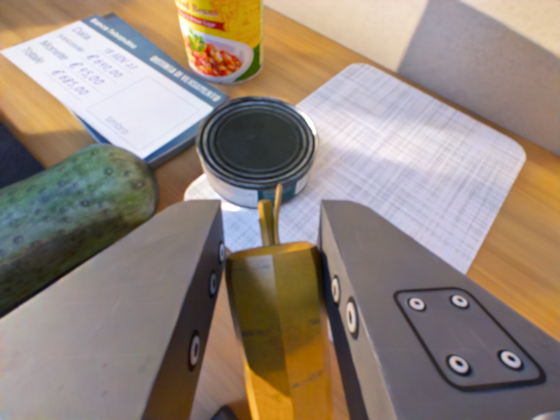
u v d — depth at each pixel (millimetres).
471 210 217
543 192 233
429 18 256
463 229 208
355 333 55
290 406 78
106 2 338
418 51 280
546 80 231
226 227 196
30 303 53
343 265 65
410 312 53
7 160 209
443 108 277
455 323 51
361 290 58
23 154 213
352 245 72
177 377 51
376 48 305
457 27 247
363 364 51
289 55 308
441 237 203
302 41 324
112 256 66
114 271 61
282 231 197
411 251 70
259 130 205
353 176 226
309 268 82
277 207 94
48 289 56
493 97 263
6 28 299
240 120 208
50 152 221
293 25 340
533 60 228
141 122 231
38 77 249
